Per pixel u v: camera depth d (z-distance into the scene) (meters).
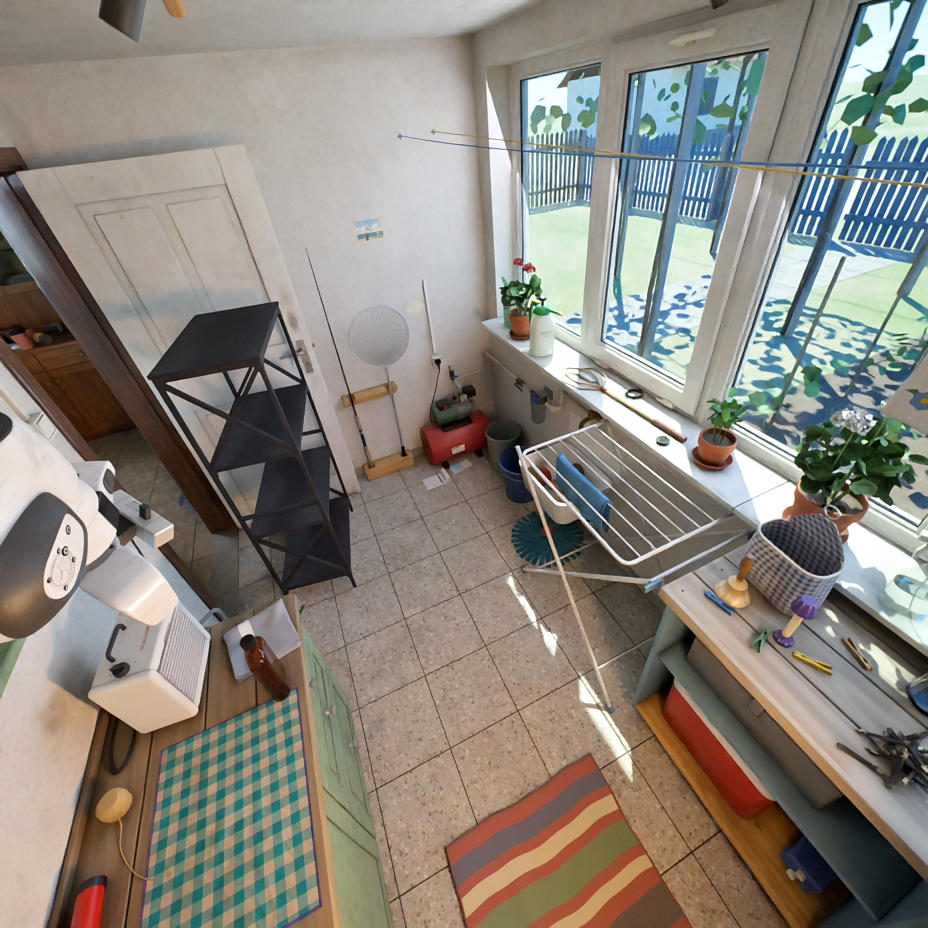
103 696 0.895
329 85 1.826
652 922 1.246
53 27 1.115
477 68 1.972
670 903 1.269
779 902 1.192
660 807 1.449
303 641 1.328
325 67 1.791
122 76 1.578
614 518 2.120
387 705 1.787
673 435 1.541
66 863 0.831
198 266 1.847
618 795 1.484
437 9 1.405
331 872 0.814
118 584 0.458
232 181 1.725
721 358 1.422
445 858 1.400
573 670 1.826
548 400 2.360
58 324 3.426
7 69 1.465
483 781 1.552
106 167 1.579
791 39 0.972
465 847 1.409
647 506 1.844
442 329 2.654
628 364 1.820
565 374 1.966
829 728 0.870
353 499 2.802
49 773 0.872
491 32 1.794
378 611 2.137
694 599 1.118
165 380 1.413
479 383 2.991
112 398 3.569
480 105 2.047
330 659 1.966
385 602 2.174
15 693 0.859
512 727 1.679
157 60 1.592
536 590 2.145
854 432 0.956
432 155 2.124
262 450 1.715
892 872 0.958
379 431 2.866
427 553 2.394
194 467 2.393
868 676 0.938
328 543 2.343
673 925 1.235
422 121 2.031
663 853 1.361
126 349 1.965
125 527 0.505
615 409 1.722
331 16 1.334
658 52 1.266
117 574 0.464
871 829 1.016
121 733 1.031
